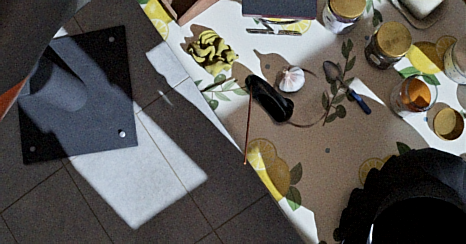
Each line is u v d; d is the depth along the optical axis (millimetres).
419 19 948
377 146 936
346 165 935
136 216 1710
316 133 946
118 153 1741
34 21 519
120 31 1782
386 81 950
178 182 1716
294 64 965
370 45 892
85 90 1736
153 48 1779
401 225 914
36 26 523
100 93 1758
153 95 1758
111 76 1763
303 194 934
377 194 839
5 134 1776
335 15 895
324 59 962
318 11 975
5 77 505
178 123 1741
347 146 939
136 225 1707
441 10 949
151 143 1738
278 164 943
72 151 1739
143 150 1737
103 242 1706
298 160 942
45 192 1740
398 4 953
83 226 1717
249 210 1691
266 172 943
